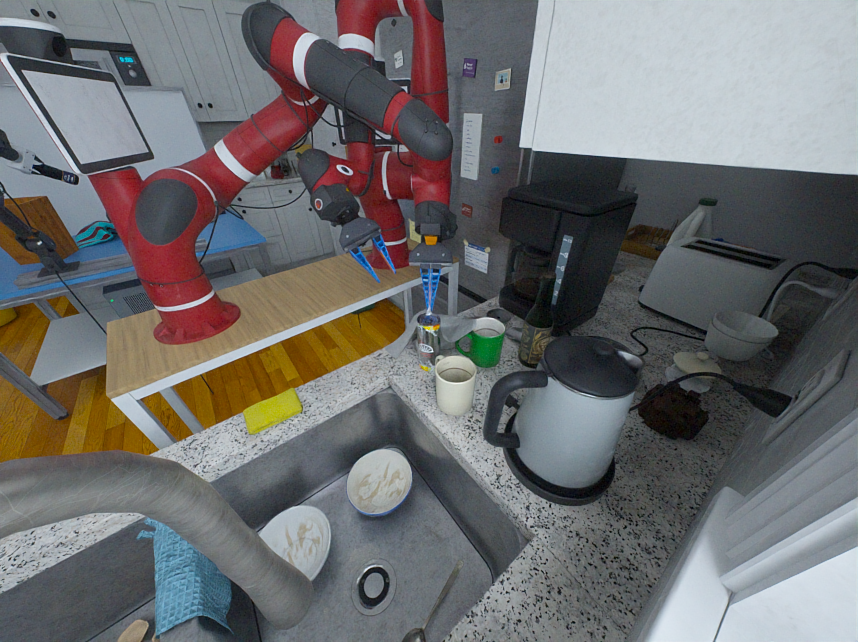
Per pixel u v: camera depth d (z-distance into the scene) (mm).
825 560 170
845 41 160
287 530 634
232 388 1922
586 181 1234
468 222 1248
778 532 210
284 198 2958
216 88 2539
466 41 957
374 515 621
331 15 1964
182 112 2169
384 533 650
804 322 826
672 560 390
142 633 532
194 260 752
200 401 1840
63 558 448
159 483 146
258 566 222
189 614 395
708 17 192
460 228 1300
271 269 2120
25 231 1376
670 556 407
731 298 723
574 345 423
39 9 1921
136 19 2153
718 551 252
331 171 700
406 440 765
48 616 473
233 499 588
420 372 703
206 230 2144
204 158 782
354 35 698
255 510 633
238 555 205
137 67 2210
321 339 2324
